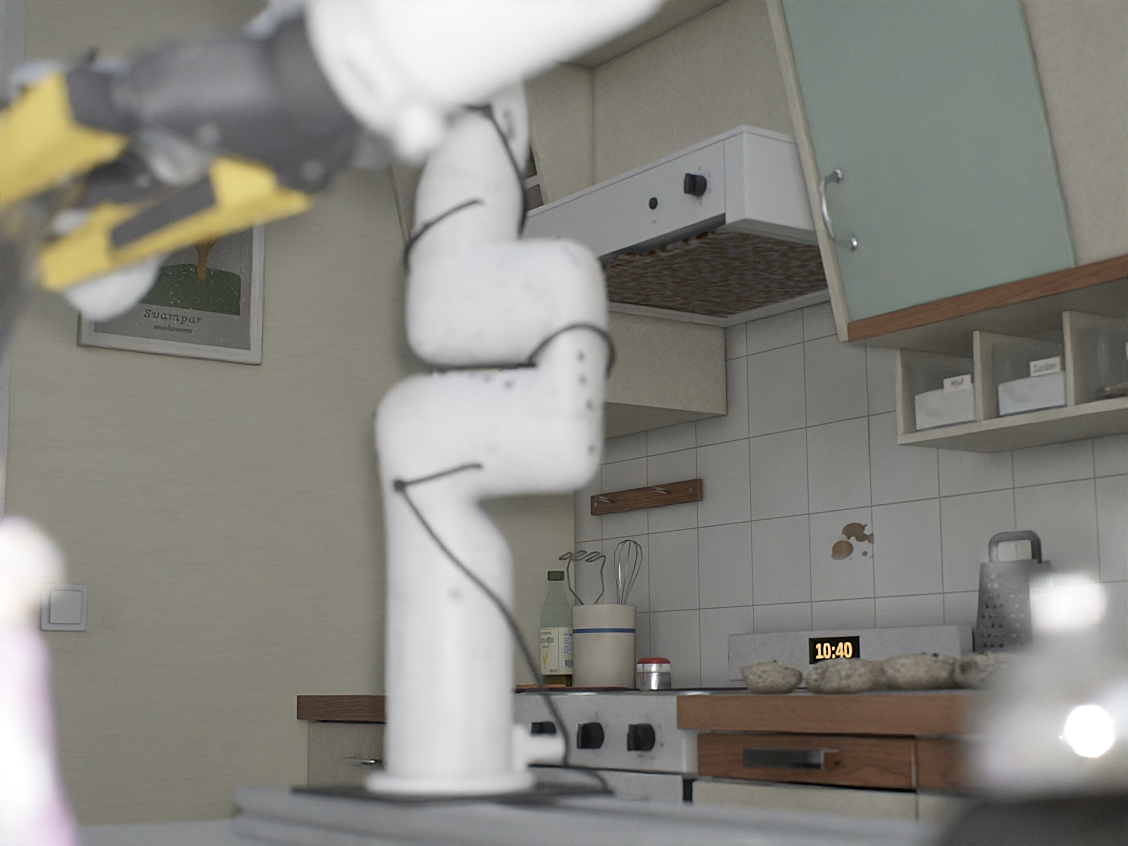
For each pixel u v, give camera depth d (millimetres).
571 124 3031
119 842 1365
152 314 3044
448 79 700
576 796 1252
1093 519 2469
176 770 2979
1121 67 2067
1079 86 2119
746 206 2424
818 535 2935
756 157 2447
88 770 2891
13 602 492
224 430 3114
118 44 3089
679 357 3105
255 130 732
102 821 2893
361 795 1222
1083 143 2129
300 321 3230
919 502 2750
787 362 3034
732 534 3119
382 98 706
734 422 3139
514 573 3433
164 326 3055
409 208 3374
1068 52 2124
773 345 3068
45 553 496
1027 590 2444
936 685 1994
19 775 459
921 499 2747
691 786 2257
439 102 717
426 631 1268
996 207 2235
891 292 2404
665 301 2959
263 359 3176
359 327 3302
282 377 3194
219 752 3029
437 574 1273
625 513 3387
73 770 2876
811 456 2965
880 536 2815
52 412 2934
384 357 3325
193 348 3073
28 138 713
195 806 2991
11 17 2967
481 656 1271
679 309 3023
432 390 1304
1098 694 370
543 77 3009
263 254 3175
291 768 3104
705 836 929
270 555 3134
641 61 2953
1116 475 2443
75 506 2937
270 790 1381
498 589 1290
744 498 3100
